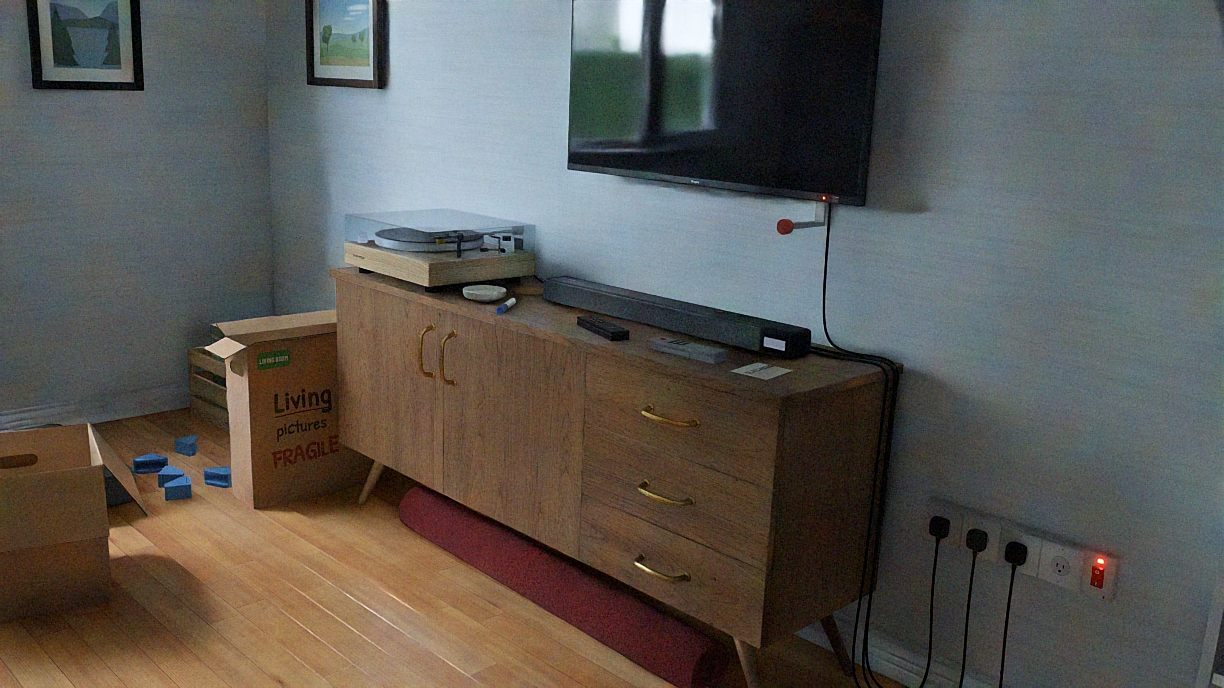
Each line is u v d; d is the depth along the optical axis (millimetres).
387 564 2905
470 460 2757
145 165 3892
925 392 2298
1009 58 2070
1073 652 2137
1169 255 1911
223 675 2338
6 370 3700
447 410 2801
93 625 2520
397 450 3000
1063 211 2036
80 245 3790
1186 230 1885
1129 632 2051
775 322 2342
